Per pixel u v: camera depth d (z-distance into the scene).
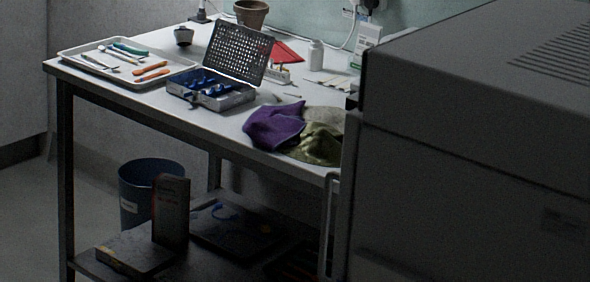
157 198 2.885
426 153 1.270
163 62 2.693
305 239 3.016
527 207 1.197
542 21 1.499
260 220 3.133
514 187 1.202
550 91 1.197
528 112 1.172
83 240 3.405
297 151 2.234
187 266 2.775
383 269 1.326
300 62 2.834
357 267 1.352
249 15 2.975
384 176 1.318
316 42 2.786
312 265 2.883
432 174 1.271
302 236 3.074
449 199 1.263
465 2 2.707
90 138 3.810
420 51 1.304
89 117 3.789
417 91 1.261
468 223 1.252
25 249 3.308
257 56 2.538
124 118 3.664
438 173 1.265
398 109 1.284
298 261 2.907
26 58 3.774
